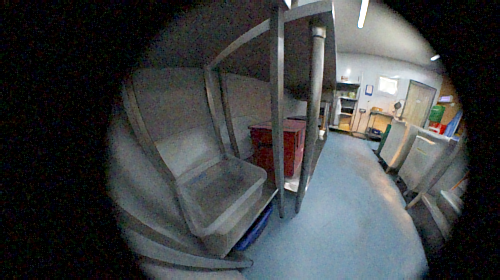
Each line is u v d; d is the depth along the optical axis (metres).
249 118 0.661
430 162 0.295
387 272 0.164
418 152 0.421
